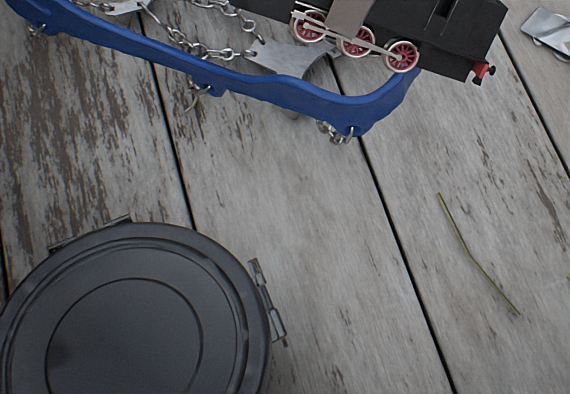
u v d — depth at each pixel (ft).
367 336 1.671
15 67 1.988
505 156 1.841
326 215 1.791
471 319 1.680
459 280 1.717
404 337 1.668
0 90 1.961
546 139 1.856
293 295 1.714
